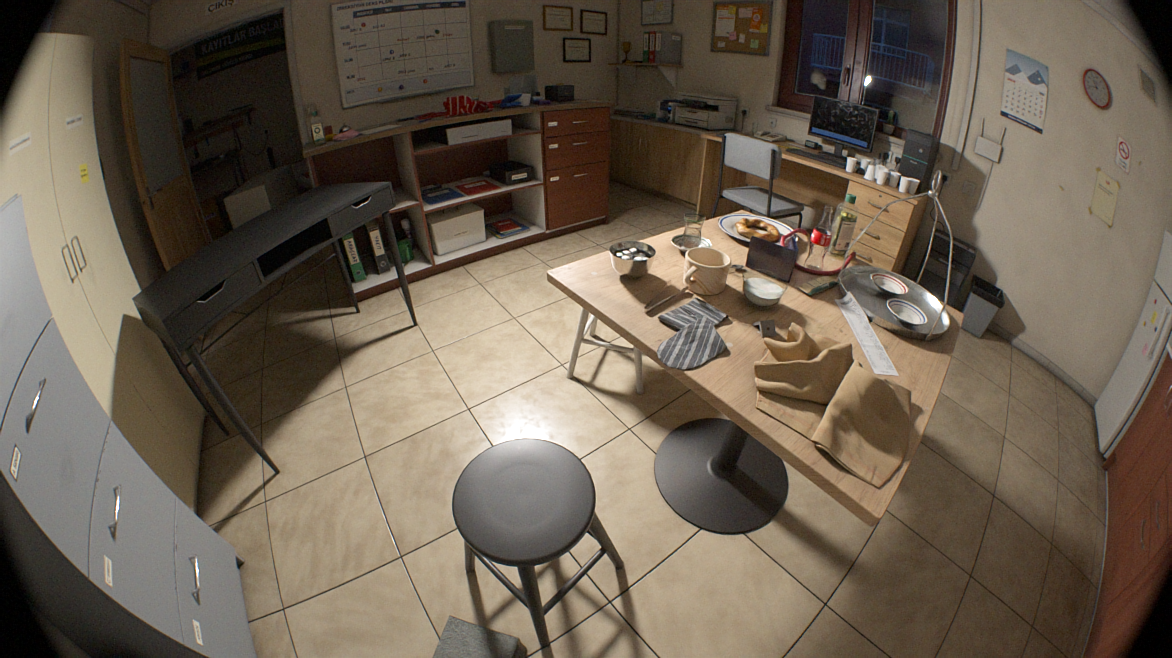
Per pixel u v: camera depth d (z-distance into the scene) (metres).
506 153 2.776
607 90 4.003
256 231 1.162
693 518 1.115
